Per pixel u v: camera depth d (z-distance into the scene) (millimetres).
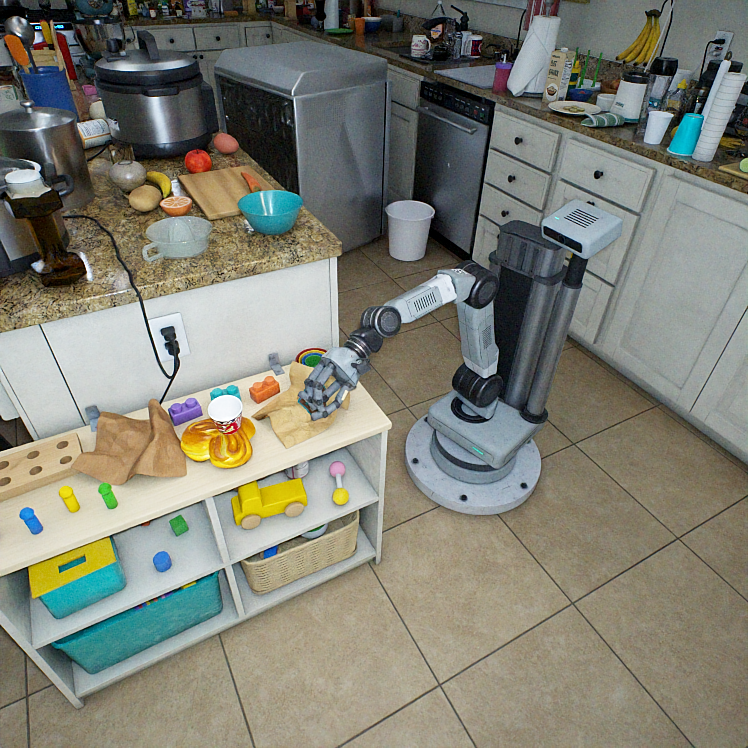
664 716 1310
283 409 1207
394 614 1490
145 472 1056
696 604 1533
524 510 1770
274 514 1322
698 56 2215
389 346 2453
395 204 3087
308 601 1513
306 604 1507
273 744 1246
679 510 1784
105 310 1088
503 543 1672
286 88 2442
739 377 1787
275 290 1256
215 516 1130
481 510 1733
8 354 1045
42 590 1059
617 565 1622
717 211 1688
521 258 1456
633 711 1317
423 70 2816
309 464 1474
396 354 2407
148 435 1176
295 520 1334
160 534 1294
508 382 1690
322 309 1356
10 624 1024
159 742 1244
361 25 3682
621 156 1950
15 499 1040
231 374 1335
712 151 1722
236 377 1348
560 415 2125
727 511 1785
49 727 1263
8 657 1380
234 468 1112
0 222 992
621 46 2494
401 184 3313
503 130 2407
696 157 1750
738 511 1786
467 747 1251
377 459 1321
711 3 2117
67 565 1222
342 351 1139
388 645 1425
